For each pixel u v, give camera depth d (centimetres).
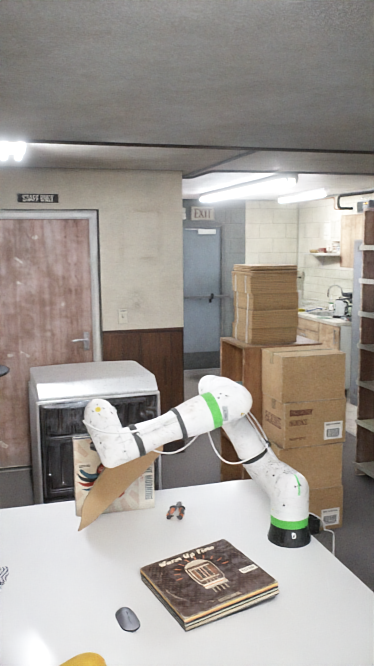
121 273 508.2
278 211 889.9
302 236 890.4
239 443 234.9
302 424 380.8
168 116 197.9
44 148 384.3
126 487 244.5
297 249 906.5
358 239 669.1
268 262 896.5
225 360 444.4
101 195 495.2
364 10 108.1
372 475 460.6
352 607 186.3
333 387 383.4
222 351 442.8
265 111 191.7
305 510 223.5
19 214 479.3
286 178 535.7
